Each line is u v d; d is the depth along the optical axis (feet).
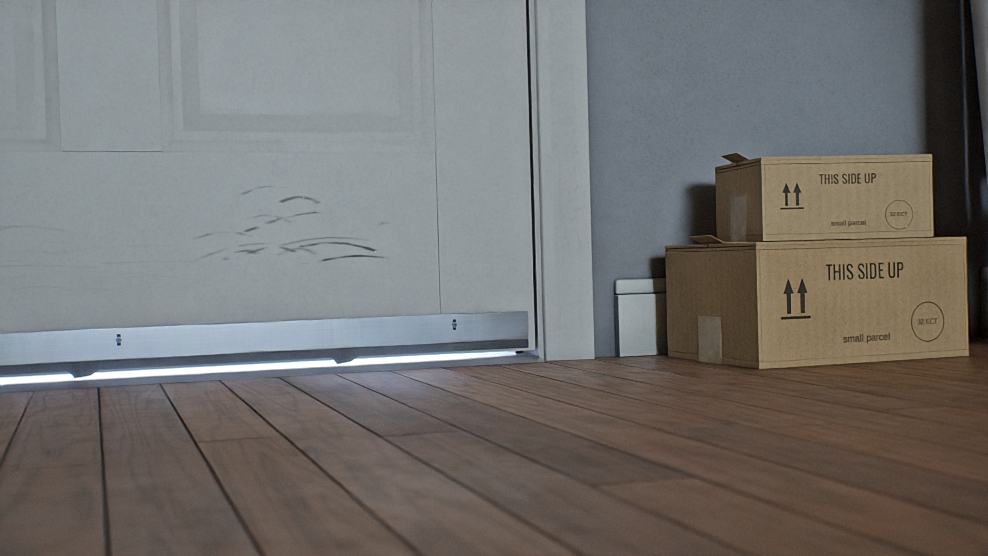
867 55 5.163
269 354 4.429
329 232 4.500
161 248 4.324
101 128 4.262
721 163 4.965
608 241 4.821
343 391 3.811
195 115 4.369
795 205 4.319
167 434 2.961
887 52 5.192
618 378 3.977
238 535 1.836
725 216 4.652
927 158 4.398
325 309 4.497
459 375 4.229
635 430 2.802
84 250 4.248
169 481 2.315
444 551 1.696
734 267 4.272
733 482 2.144
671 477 2.206
